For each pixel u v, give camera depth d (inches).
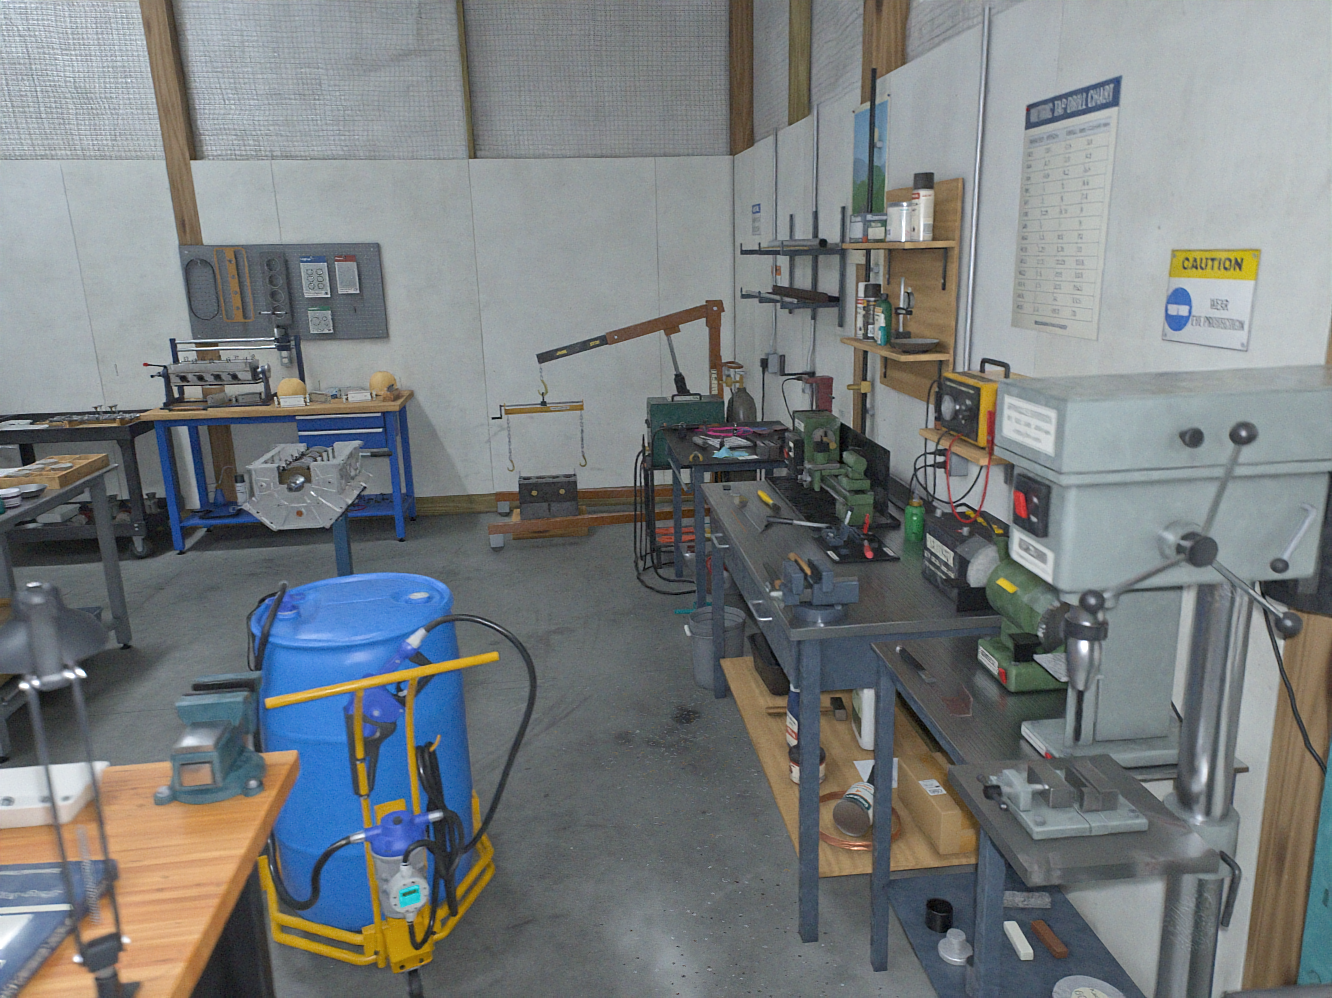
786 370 208.64
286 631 94.93
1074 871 53.81
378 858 90.37
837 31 177.94
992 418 90.65
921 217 116.36
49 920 50.12
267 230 246.85
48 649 43.04
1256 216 68.01
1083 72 88.55
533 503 248.08
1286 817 68.46
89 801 62.93
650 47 251.52
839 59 176.89
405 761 97.01
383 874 91.32
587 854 117.45
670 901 108.75
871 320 135.69
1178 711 79.46
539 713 153.15
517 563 226.73
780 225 207.34
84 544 251.28
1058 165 93.29
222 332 250.77
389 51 243.93
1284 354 66.02
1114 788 57.49
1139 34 80.23
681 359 267.31
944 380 100.69
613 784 132.42
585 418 268.13
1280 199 65.80
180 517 239.42
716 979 97.28
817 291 180.65
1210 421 49.91
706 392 270.41
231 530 260.45
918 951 86.49
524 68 249.03
